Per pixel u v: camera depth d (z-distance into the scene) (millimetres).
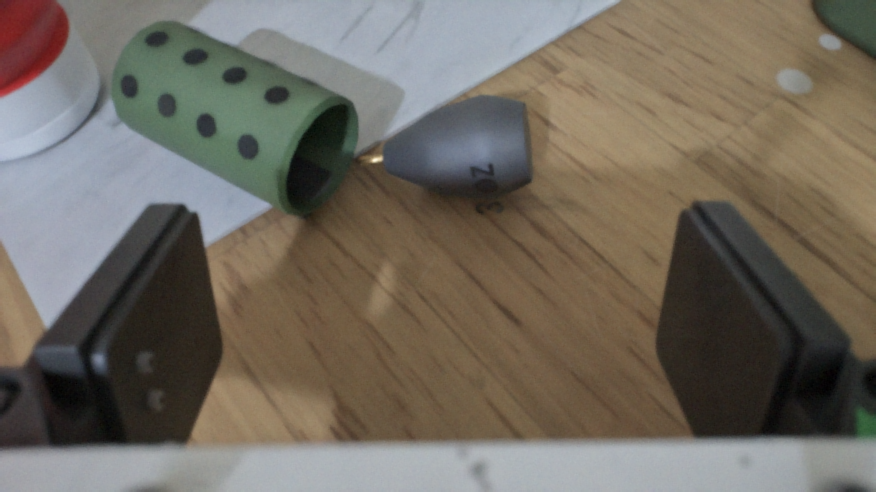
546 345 151
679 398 112
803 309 82
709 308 99
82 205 171
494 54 200
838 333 78
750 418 86
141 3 215
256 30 207
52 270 160
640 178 177
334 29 207
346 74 196
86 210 170
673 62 201
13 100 164
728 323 93
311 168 171
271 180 146
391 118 187
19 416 69
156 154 180
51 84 170
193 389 106
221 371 148
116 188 174
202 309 111
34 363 84
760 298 86
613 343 151
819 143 183
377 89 193
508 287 159
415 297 158
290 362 149
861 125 187
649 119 188
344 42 204
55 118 176
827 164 179
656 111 190
